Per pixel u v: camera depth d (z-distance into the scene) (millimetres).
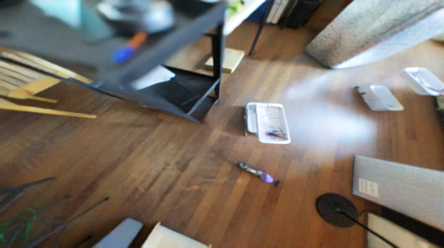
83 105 993
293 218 665
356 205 697
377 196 630
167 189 721
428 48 1440
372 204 700
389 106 978
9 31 229
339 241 623
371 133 911
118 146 838
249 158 812
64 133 877
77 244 565
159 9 201
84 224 641
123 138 866
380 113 997
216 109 993
